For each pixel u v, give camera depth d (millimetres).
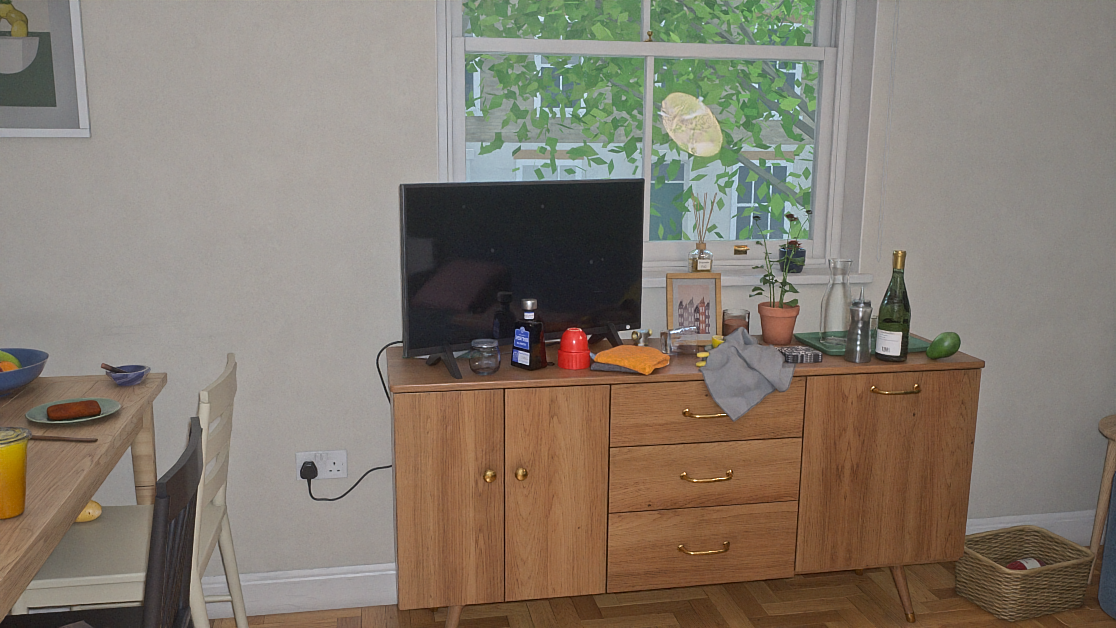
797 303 2793
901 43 2918
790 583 3101
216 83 2571
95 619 1922
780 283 2877
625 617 2875
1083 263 3188
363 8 2605
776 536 2656
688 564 2620
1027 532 3153
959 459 2721
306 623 2821
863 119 2979
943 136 3003
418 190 2366
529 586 2542
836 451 2640
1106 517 3392
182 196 2610
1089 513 3379
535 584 2545
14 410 2296
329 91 2630
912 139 2985
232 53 2564
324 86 2625
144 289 2637
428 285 2424
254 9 2554
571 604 2950
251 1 2548
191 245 2639
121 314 2639
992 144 3041
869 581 3119
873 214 3009
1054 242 3152
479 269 2493
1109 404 3316
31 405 2338
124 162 2565
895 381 2633
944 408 2679
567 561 2549
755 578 2669
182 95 2561
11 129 2478
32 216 2547
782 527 2654
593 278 2687
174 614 1909
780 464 2615
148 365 2678
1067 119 3074
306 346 2752
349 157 2674
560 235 2606
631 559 2584
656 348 2784
